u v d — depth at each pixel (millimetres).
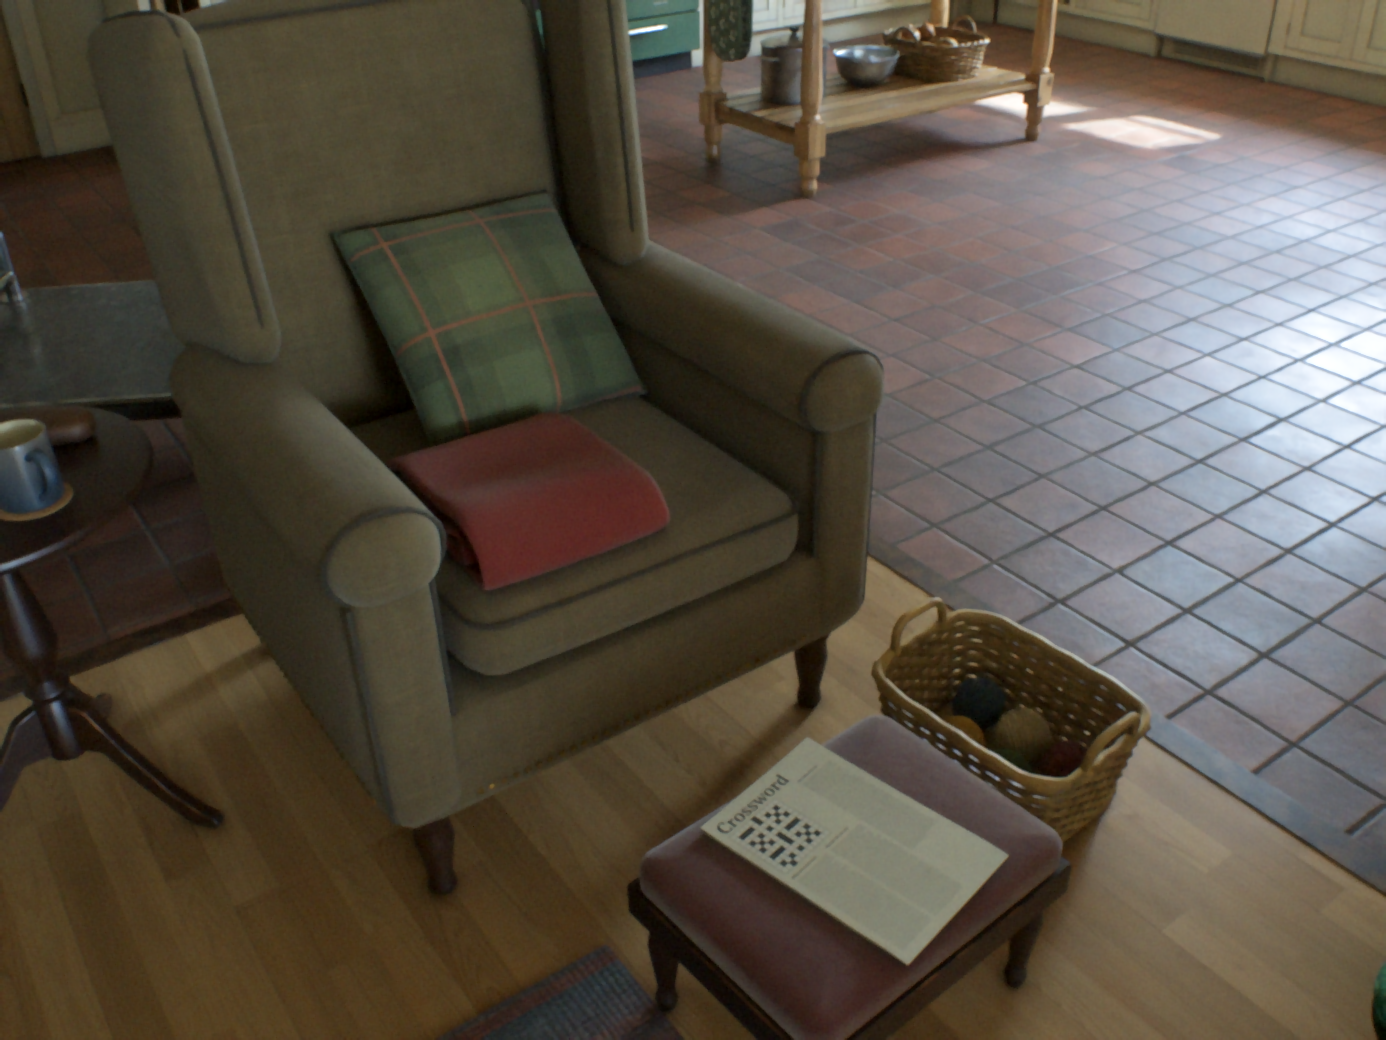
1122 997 1562
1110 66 5827
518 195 2030
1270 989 1563
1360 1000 1543
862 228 3975
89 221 4246
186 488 2690
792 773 1527
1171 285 3532
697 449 1846
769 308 1821
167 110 1548
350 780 1925
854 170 4497
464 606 1535
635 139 1923
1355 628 2184
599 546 1584
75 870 1776
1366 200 4146
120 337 2660
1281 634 2176
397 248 1851
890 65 4559
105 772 1948
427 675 1478
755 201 4223
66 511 1537
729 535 1685
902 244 3846
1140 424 2837
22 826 1851
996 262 3704
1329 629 2184
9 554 1457
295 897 1730
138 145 1631
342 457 1476
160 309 2787
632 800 1878
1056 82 5571
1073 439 2784
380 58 1842
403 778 1531
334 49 1803
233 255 1629
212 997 1591
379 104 1855
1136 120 5016
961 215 4064
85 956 1647
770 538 1719
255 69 1751
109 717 2059
